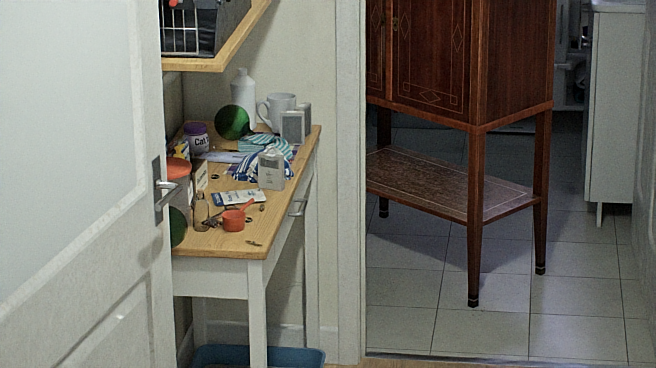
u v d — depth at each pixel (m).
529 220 5.745
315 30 4.327
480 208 4.931
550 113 5.078
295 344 4.676
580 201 5.920
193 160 3.911
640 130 5.306
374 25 5.032
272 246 3.718
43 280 2.792
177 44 3.515
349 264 4.559
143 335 3.282
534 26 4.898
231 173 4.000
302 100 4.407
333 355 4.672
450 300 5.099
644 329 4.885
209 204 3.801
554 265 5.358
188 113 4.469
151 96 3.190
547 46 4.975
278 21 4.332
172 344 3.442
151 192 3.239
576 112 6.937
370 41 5.065
